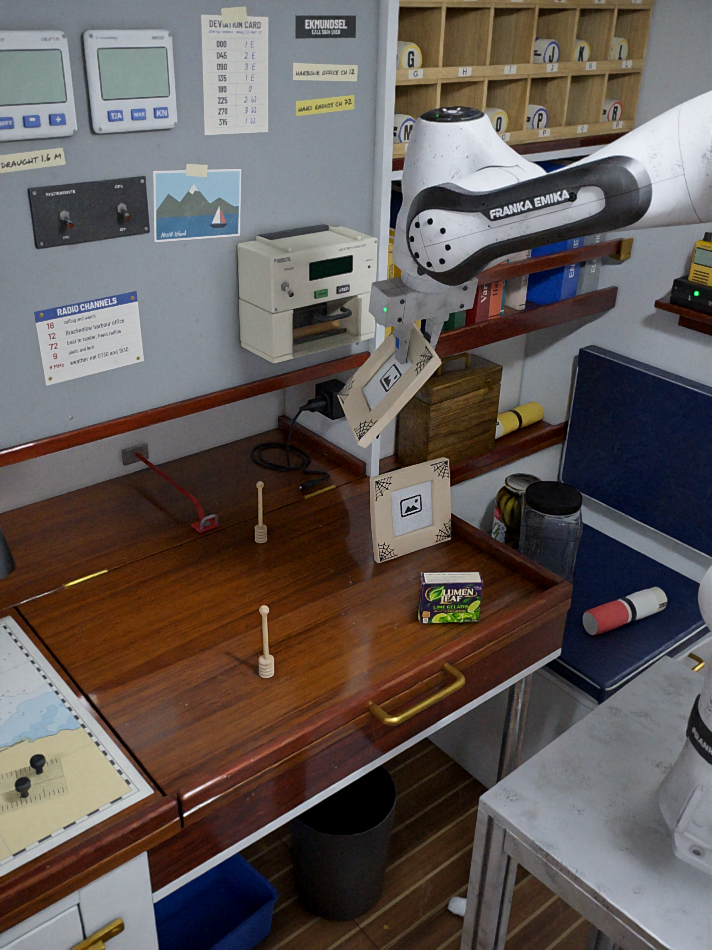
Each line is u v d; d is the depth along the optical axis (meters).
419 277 1.063
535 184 0.821
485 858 1.078
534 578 1.426
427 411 1.996
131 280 1.273
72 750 1.096
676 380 1.974
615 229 0.810
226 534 1.529
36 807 1.020
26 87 1.073
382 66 1.389
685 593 1.991
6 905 0.898
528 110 1.722
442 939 1.764
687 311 1.827
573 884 0.965
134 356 1.322
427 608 1.318
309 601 1.372
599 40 1.768
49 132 1.110
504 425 2.226
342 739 1.161
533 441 2.205
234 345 1.427
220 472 1.719
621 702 1.183
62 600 1.357
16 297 1.179
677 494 2.035
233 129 1.282
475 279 1.112
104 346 1.285
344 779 1.200
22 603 1.351
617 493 2.169
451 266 0.902
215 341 1.402
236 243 1.358
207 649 1.268
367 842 1.682
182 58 1.196
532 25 1.611
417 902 1.833
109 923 1.012
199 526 1.536
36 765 1.043
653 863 0.967
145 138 1.206
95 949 0.986
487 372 2.062
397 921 1.795
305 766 1.133
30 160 1.123
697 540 2.033
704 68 1.767
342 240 1.386
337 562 1.465
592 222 0.805
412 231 0.909
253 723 1.145
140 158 1.213
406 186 1.002
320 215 1.436
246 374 1.464
